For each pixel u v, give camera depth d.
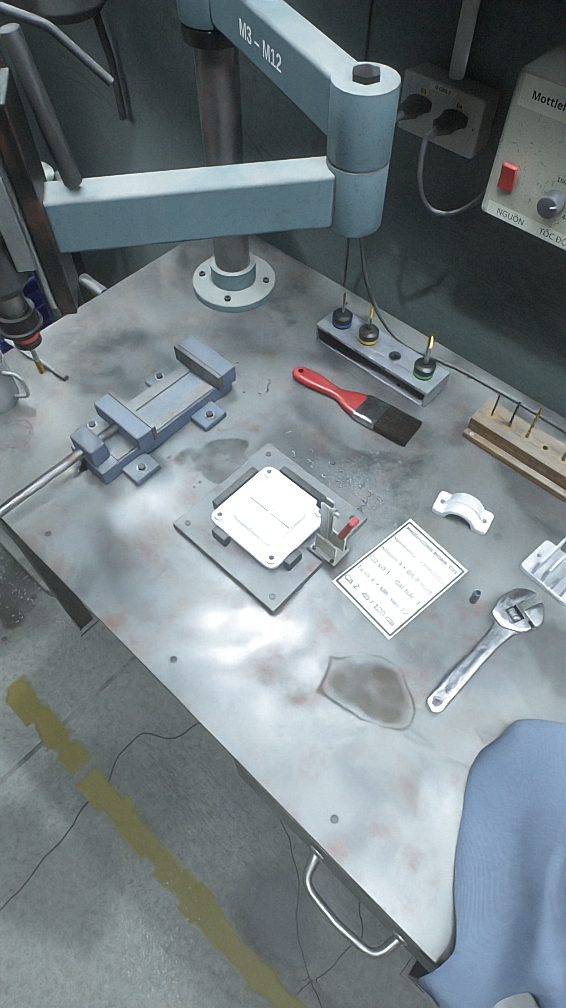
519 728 0.695
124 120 1.332
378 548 0.868
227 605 0.825
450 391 1.020
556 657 0.787
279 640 0.800
